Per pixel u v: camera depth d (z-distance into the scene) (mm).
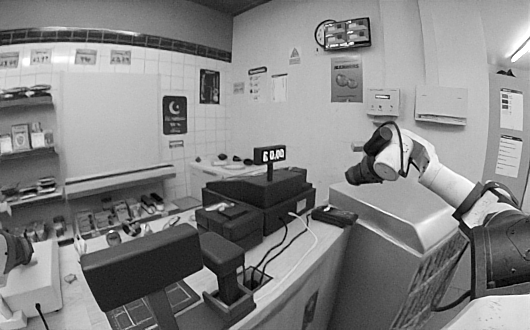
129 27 1502
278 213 754
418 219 658
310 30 1803
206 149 2481
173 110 2072
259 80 2301
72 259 453
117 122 1617
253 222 623
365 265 821
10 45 674
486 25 1359
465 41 985
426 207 759
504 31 1252
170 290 433
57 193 1078
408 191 978
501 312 53
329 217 806
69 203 1348
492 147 1027
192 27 2021
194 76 2187
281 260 592
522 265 87
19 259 197
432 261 658
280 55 2071
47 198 980
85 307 308
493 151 1024
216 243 388
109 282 185
